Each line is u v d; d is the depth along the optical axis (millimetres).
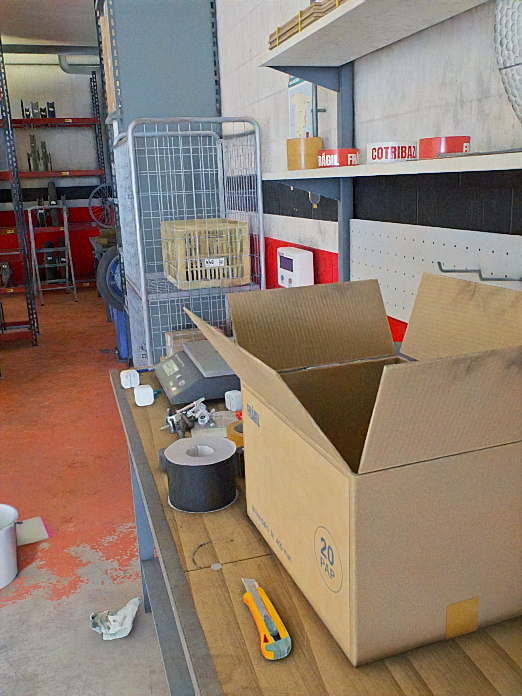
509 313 951
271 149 2932
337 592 803
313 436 767
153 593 2020
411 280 1819
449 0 1323
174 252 3136
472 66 1489
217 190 3805
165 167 3609
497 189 1452
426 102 1686
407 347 1167
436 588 798
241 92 3286
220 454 1185
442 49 1593
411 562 775
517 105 769
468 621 829
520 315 930
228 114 3573
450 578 802
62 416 4214
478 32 1455
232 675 779
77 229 9028
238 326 1112
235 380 1734
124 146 3016
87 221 9623
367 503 733
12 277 9498
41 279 9622
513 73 745
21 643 2117
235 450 1295
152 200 3710
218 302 3964
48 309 8000
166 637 1821
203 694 751
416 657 795
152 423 1614
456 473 768
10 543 2411
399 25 1526
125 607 2144
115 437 3823
